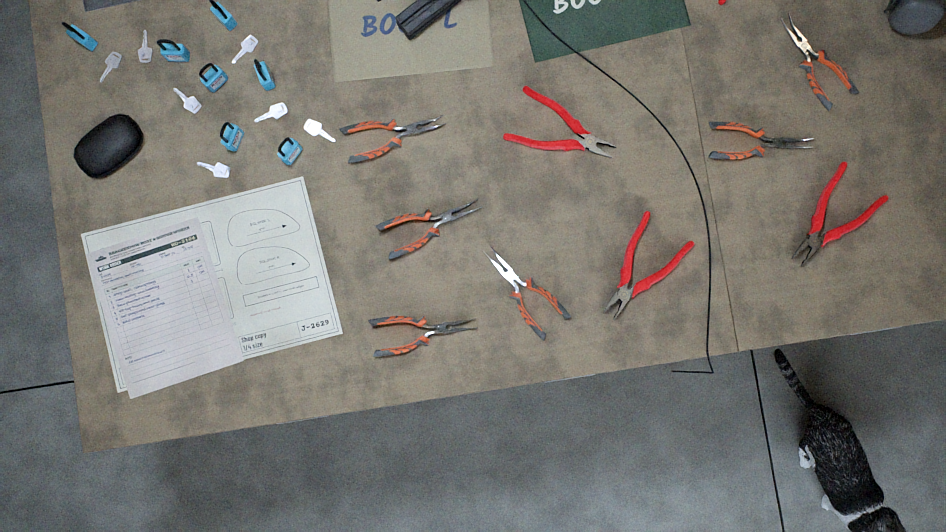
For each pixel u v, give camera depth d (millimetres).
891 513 2456
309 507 2672
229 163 1879
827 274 1860
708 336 1847
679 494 2674
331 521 2669
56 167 1879
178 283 1859
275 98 1890
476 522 2668
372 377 1845
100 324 1854
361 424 2690
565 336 1851
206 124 1886
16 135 2758
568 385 2698
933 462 2680
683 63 1894
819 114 1886
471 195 1873
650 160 1879
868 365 2702
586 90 1890
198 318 1854
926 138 1882
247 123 1886
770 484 2675
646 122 1885
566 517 2669
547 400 2695
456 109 1887
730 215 1870
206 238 1867
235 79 1893
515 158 1879
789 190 1874
